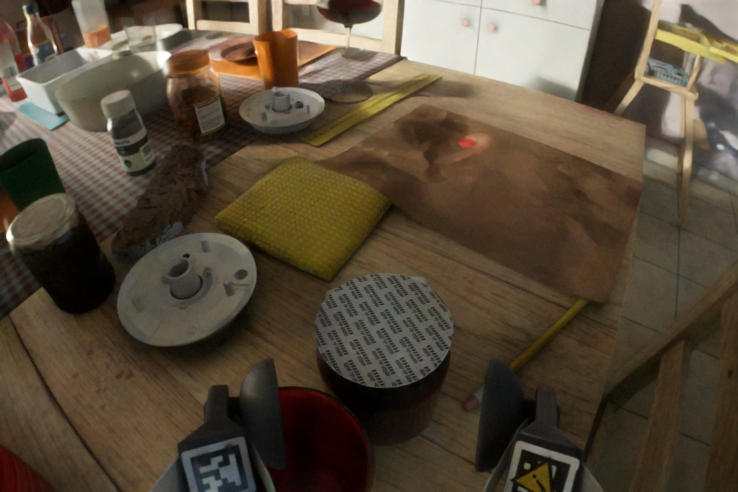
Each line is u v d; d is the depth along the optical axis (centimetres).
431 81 64.9
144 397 24.7
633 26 157.9
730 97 145.5
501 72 172.8
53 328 28.5
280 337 28.9
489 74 176.8
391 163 45.8
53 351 26.8
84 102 46.1
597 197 40.9
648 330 110.9
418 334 18.3
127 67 61.0
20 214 26.3
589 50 157.5
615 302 30.2
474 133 51.3
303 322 29.9
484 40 168.1
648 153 187.5
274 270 33.9
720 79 144.5
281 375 26.5
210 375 26.3
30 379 24.7
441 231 37.0
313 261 33.2
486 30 164.6
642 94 174.0
